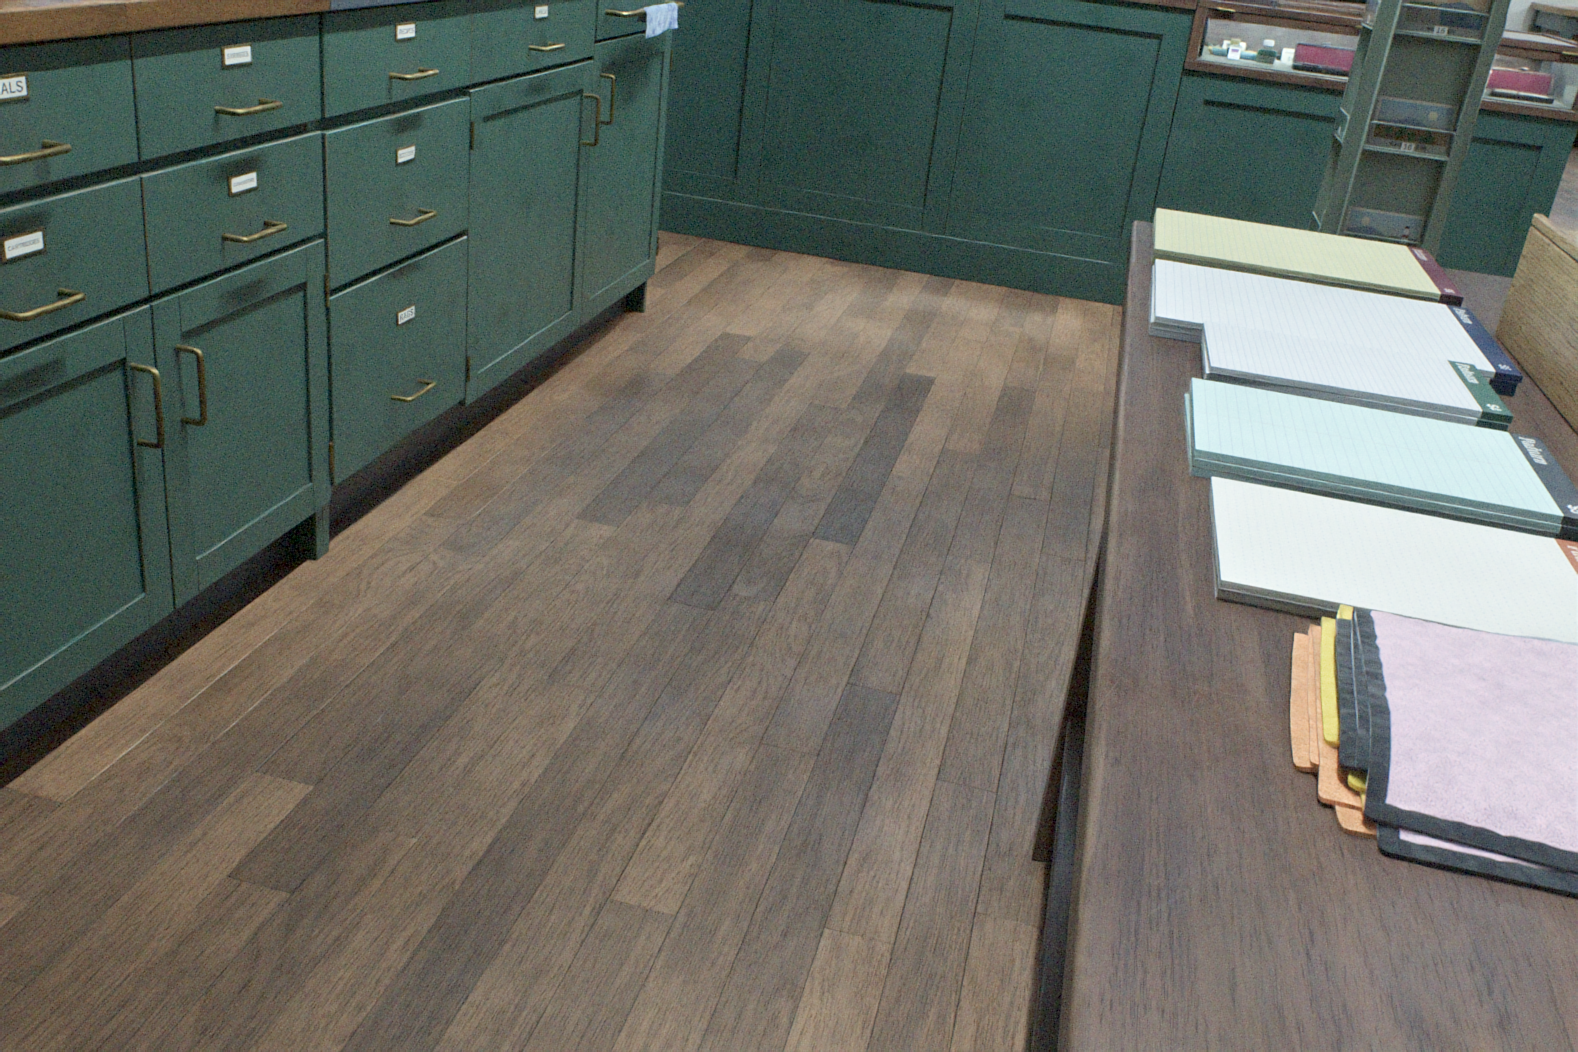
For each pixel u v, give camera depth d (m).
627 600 2.354
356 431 2.364
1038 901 1.754
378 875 1.667
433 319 2.565
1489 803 0.532
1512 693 0.594
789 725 2.059
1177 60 4.194
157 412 1.778
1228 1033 0.432
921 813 1.897
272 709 1.954
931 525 2.769
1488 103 4.038
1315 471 0.850
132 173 1.719
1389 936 0.483
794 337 3.814
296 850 1.692
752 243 4.701
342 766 1.853
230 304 1.943
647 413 3.165
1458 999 0.457
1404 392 1.000
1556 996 0.464
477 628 2.217
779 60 4.464
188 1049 1.403
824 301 4.175
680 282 4.195
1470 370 1.072
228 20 1.794
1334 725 0.584
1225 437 0.887
